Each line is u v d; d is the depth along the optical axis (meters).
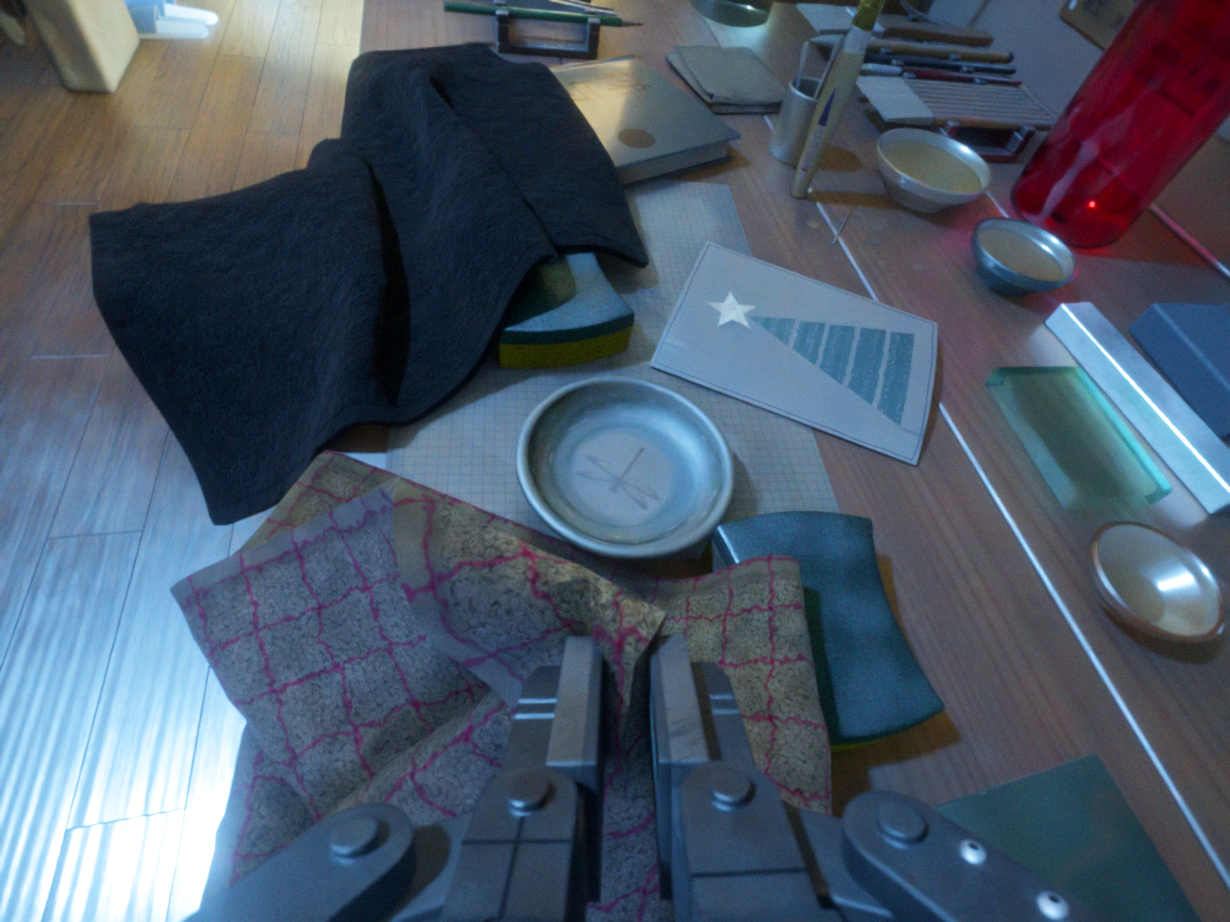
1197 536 0.336
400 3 0.563
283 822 0.193
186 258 0.336
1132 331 0.433
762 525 0.264
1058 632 0.289
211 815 0.812
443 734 0.156
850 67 0.398
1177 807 0.251
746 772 0.081
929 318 0.412
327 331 0.309
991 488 0.335
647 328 0.364
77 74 1.638
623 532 0.273
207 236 0.347
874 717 0.225
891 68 0.571
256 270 0.336
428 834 0.078
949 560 0.303
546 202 0.365
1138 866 0.217
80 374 1.165
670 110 0.478
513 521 0.273
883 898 0.067
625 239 0.378
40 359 1.171
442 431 0.301
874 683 0.232
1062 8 0.621
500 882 0.066
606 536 0.268
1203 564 0.326
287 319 0.318
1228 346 0.401
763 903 0.063
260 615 0.196
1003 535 0.317
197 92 1.749
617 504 0.282
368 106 0.434
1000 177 0.544
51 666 0.883
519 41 0.537
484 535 0.127
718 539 0.262
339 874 0.067
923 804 0.075
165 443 1.110
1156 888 0.213
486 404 0.314
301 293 0.324
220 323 0.320
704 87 0.534
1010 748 0.254
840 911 0.069
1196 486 0.351
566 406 0.298
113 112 1.638
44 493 1.025
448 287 0.333
